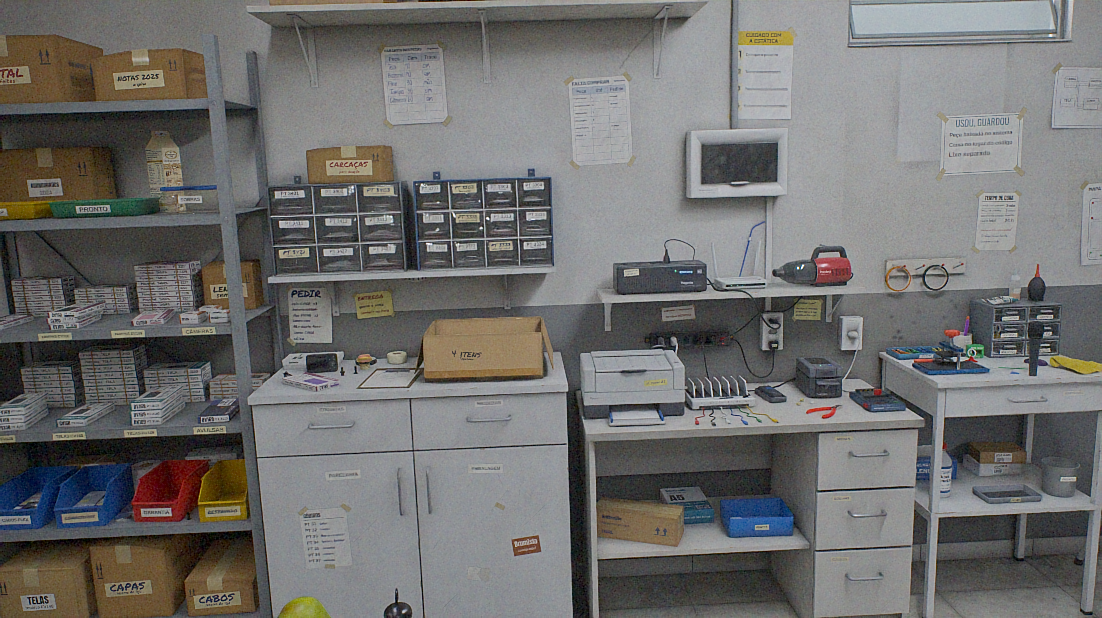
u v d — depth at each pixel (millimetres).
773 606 2916
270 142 2827
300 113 2815
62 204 2479
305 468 2578
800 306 3011
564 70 2829
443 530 2635
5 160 2667
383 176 2708
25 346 2903
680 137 2887
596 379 2652
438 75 2810
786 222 2956
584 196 2908
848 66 2870
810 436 2657
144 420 2596
